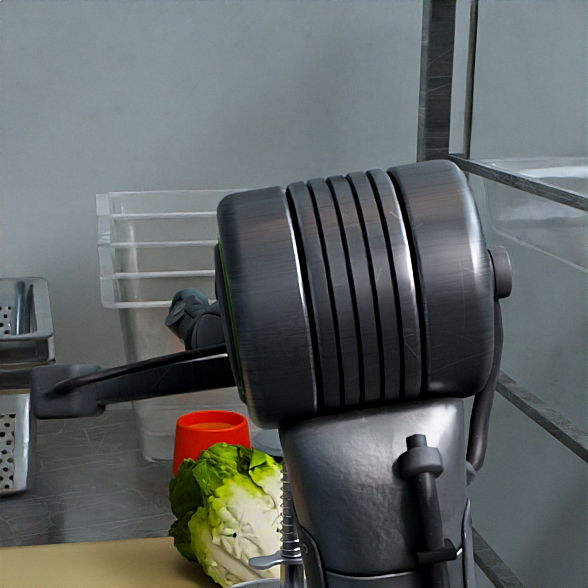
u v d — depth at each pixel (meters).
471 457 0.404
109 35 1.196
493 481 1.428
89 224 1.260
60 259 1.269
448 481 0.380
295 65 1.230
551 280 1.348
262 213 0.362
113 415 1.282
